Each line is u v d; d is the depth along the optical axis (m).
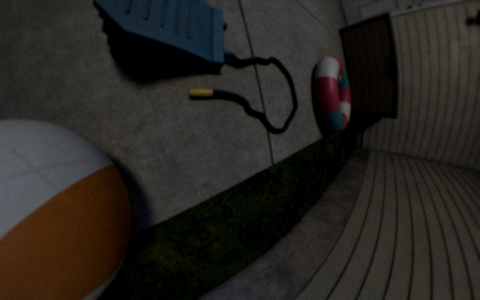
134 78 0.158
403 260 0.251
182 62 0.198
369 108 0.893
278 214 0.587
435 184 0.427
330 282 0.353
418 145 0.775
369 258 0.363
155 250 0.260
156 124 0.216
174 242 0.296
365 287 0.261
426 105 0.552
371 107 0.871
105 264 0.058
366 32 0.527
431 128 0.575
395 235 0.377
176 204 0.281
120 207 0.105
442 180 0.397
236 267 0.502
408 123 0.823
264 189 0.446
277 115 0.423
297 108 0.459
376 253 0.361
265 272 0.492
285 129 0.439
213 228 0.373
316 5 0.434
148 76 0.175
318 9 0.455
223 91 0.273
